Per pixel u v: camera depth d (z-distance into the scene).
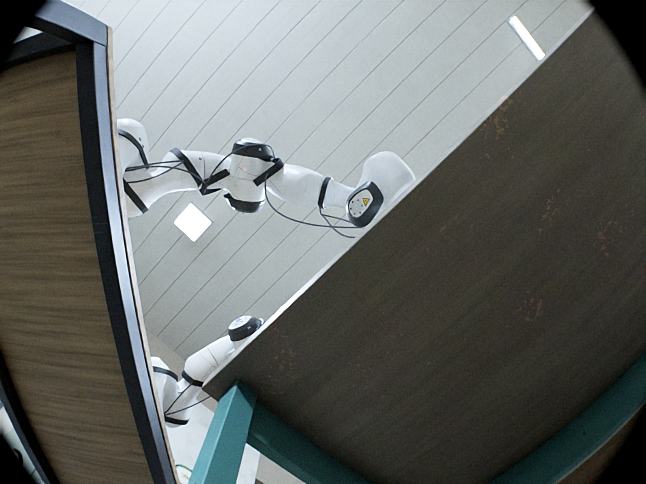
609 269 0.527
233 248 2.517
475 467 0.648
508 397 0.597
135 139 0.750
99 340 0.546
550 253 0.519
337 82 2.200
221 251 2.524
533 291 0.537
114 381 0.570
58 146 0.457
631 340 0.569
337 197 0.895
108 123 0.444
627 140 0.466
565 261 0.522
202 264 2.552
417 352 0.567
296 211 2.440
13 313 0.535
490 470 0.653
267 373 0.578
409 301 0.541
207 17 2.077
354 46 2.136
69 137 0.454
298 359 0.570
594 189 0.489
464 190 0.491
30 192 0.475
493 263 0.523
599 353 0.574
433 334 0.558
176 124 2.270
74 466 0.641
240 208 0.927
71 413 0.595
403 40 2.122
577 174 0.483
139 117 2.253
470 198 0.495
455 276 0.529
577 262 0.523
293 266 2.557
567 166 0.480
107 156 0.446
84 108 0.413
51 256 0.504
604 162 0.477
